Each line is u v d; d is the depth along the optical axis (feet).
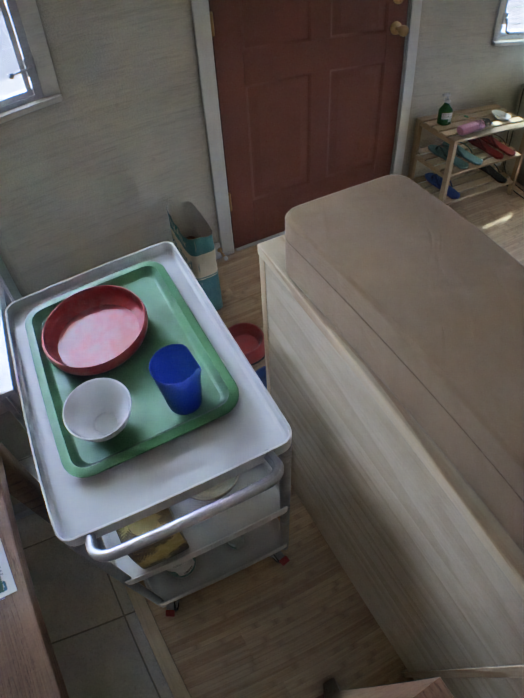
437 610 2.352
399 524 2.439
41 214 5.290
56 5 3.708
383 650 3.713
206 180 6.110
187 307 3.037
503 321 1.812
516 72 7.105
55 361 2.710
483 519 1.670
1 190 4.809
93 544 2.046
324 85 5.831
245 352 5.966
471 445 1.646
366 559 3.253
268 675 3.643
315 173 6.890
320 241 2.164
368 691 1.766
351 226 2.228
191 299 3.181
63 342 2.958
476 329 1.793
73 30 3.968
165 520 2.812
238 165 6.178
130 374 2.797
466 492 1.750
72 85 4.392
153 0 4.107
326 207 2.333
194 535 3.148
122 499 2.314
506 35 6.437
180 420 2.585
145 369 2.816
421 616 2.623
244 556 3.969
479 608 1.878
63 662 3.710
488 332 1.780
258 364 5.872
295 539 4.486
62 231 5.599
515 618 1.607
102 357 2.864
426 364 1.724
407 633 3.009
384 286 1.963
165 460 2.449
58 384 2.773
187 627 3.961
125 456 2.392
